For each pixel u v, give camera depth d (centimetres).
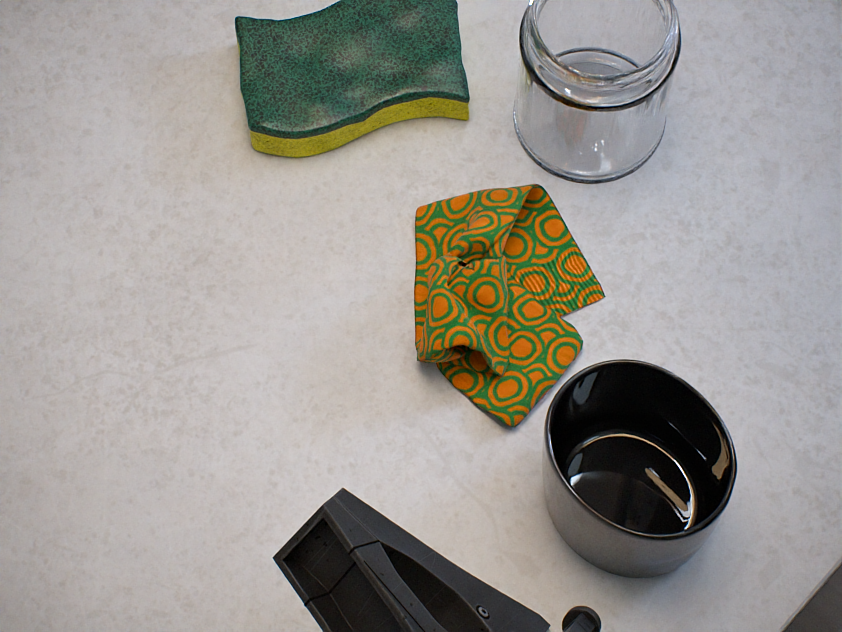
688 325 99.9
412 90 101.8
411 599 63.7
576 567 95.5
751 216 102.0
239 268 101.2
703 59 105.3
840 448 97.5
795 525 96.2
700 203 102.3
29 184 103.0
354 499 66.0
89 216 102.4
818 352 99.3
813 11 106.2
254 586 95.3
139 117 104.4
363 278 101.0
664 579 95.3
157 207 102.5
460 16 106.3
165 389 99.0
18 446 98.0
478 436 97.9
